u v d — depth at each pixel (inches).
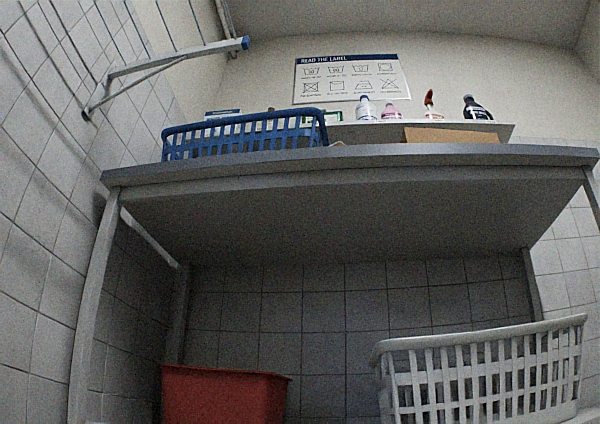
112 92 37.70
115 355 36.39
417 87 70.87
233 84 77.75
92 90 33.57
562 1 64.27
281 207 39.27
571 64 73.56
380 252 48.97
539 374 24.99
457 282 49.47
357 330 47.97
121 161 40.89
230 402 29.35
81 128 32.34
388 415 28.03
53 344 26.16
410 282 50.45
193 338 49.62
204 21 66.71
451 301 48.22
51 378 24.72
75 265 31.37
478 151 30.65
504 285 48.12
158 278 49.54
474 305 47.40
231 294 52.56
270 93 74.32
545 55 75.59
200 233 44.83
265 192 33.73
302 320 49.58
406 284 50.38
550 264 48.43
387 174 32.36
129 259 42.21
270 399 30.57
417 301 48.93
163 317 49.81
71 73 29.33
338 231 43.85
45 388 23.49
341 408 42.83
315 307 50.29
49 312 26.43
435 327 46.72
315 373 45.61
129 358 39.26
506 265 49.59
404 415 41.27
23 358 21.64
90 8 30.12
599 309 43.06
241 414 28.73
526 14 71.58
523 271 46.87
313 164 32.79
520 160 30.83
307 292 51.55
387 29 83.27
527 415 23.70
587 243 48.94
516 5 69.93
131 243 42.94
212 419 28.85
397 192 36.44
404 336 46.71
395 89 70.73
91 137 34.33
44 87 25.46
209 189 33.80
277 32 85.11
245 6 77.50
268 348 47.99
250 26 83.09
